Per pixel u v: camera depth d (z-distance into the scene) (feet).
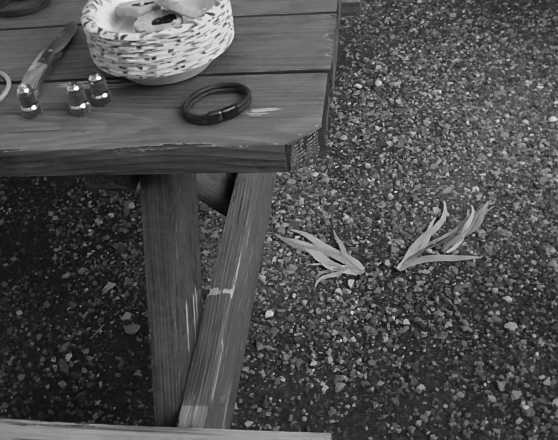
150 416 4.556
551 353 4.607
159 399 3.291
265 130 2.626
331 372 4.672
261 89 2.826
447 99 6.742
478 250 5.323
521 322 4.789
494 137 6.254
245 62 2.983
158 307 3.223
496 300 4.967
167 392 3.280
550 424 4.244
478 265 5.212
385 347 4.774
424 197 5.790
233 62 2.993
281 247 5.514
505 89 6.758
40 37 3.336
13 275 5.597
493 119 6.451
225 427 3.564
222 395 3.477
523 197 5.665
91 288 5.418
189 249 3.445
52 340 5.084
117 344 5.005
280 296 5.171
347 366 4.684
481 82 6.872
